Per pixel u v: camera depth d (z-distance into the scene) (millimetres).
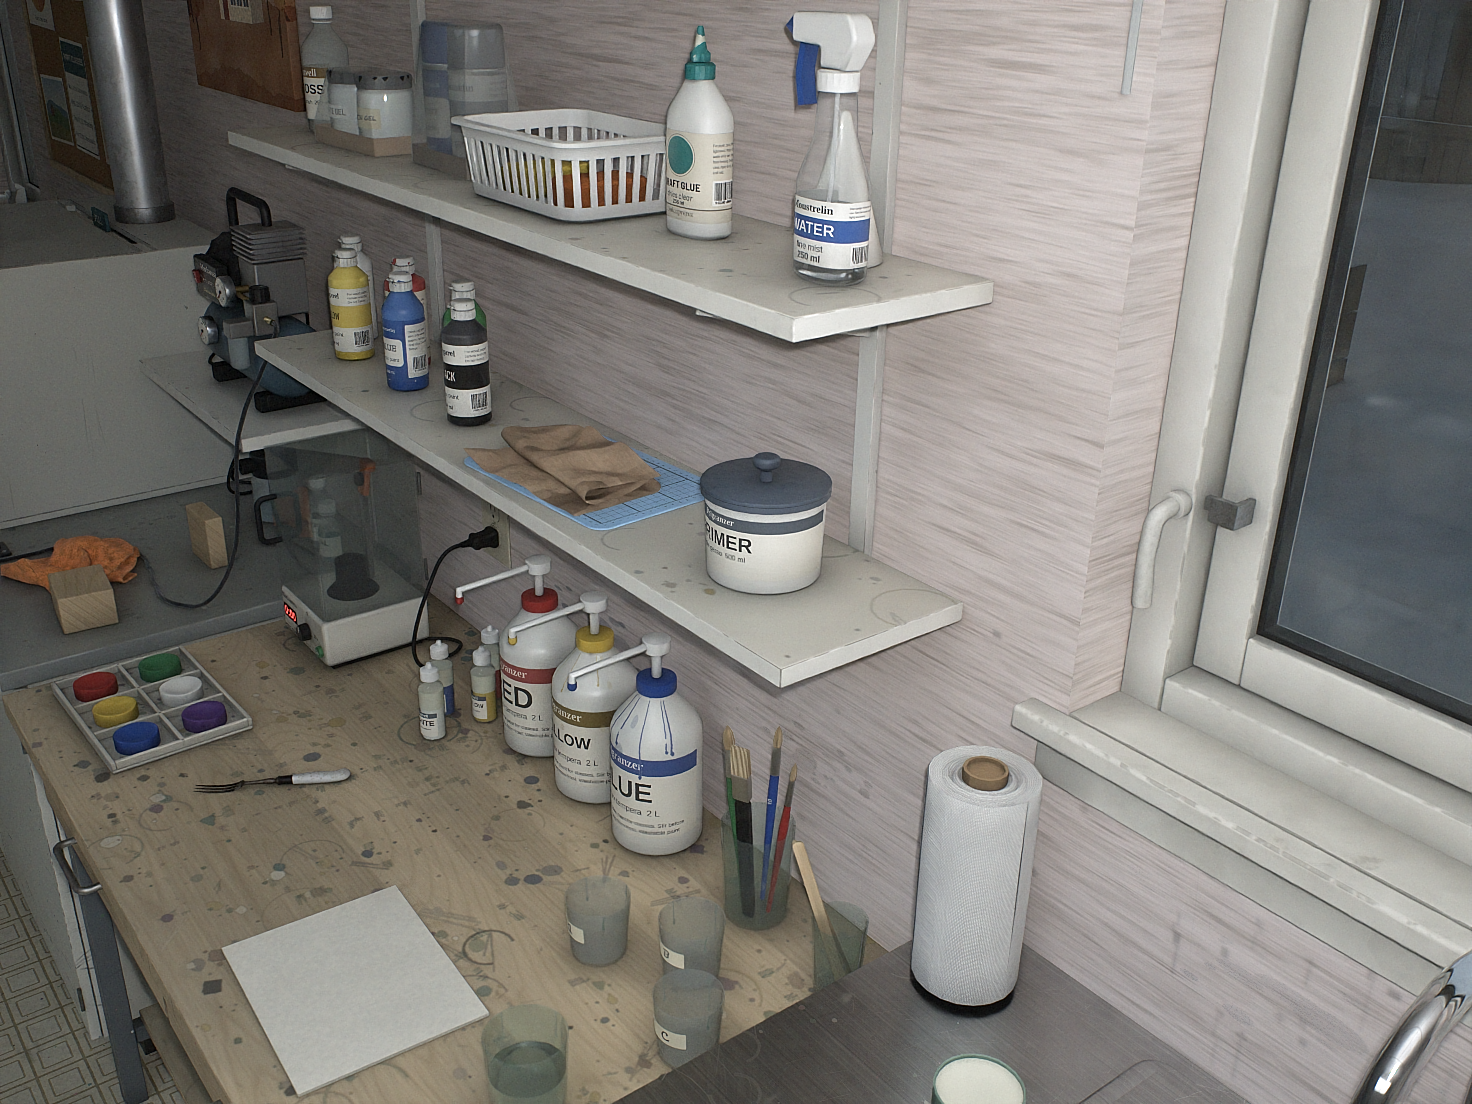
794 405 1442
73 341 2459
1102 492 1153
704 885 1631
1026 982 1300
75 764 1842
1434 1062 1025
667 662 1774
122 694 1978
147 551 2417
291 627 2165
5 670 2028
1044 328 1153
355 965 1491
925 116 1201
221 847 1683
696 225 1285
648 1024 1423
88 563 2269
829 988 1289
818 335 1062
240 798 1777
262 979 1469
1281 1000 1123
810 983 1482
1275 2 1001
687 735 1626
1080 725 1216
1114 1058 1214
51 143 3639
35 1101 2320
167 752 1859
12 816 2472
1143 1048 1226
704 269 1182
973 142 1166
